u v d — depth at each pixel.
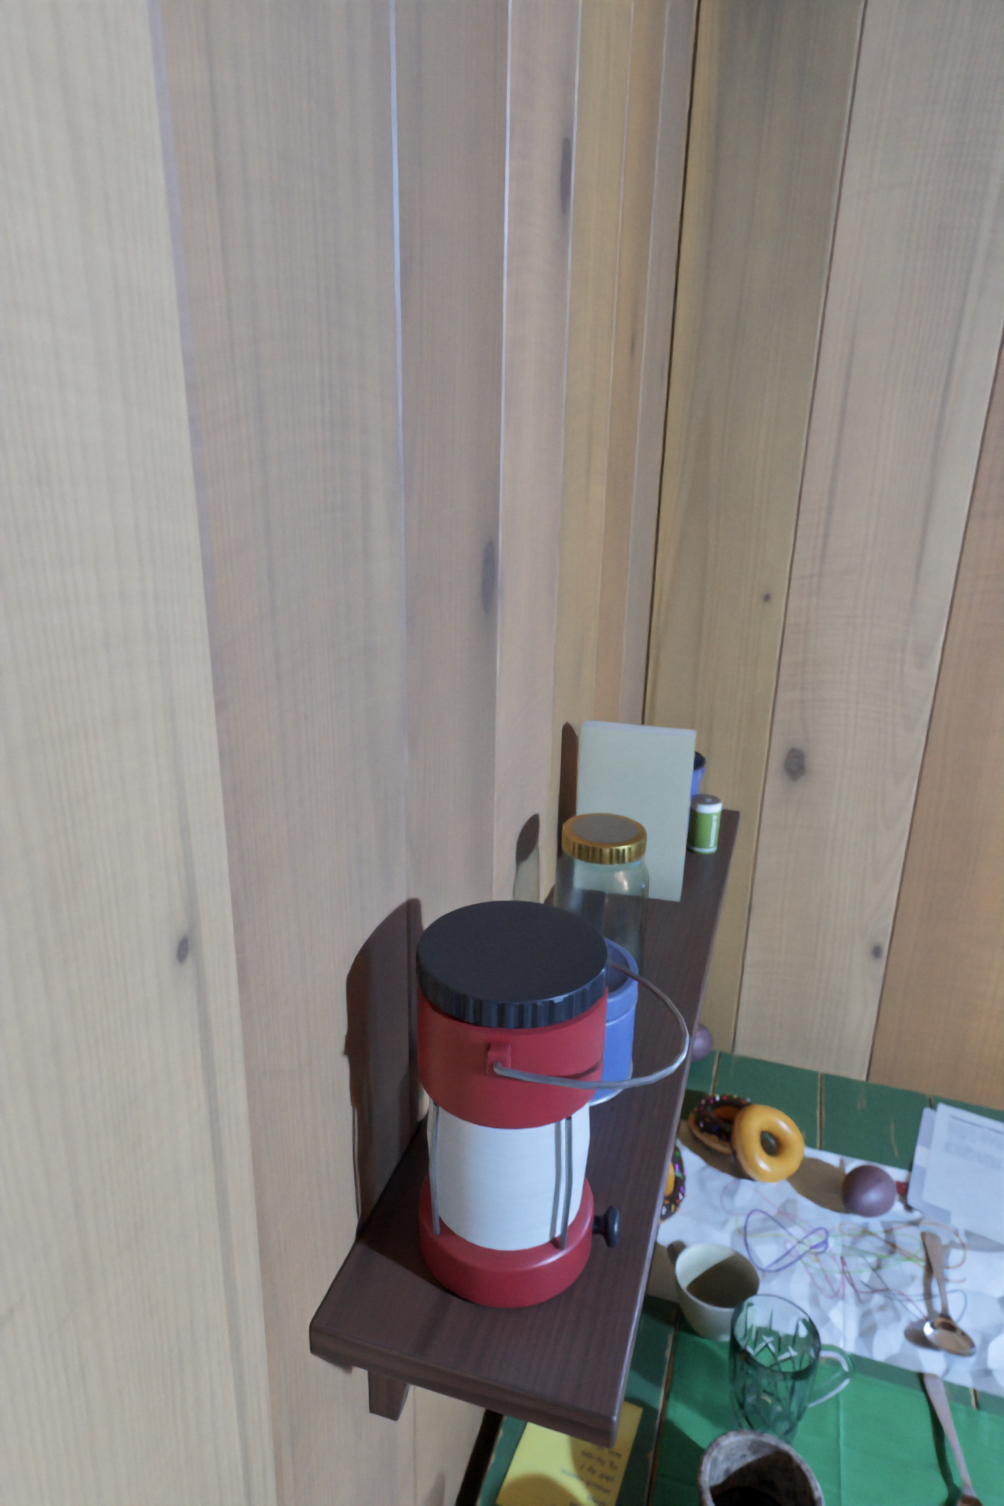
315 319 0.422
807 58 1.184
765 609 1.403
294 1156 0.503
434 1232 0.562
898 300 1.235
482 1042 0.496
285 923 0.462
